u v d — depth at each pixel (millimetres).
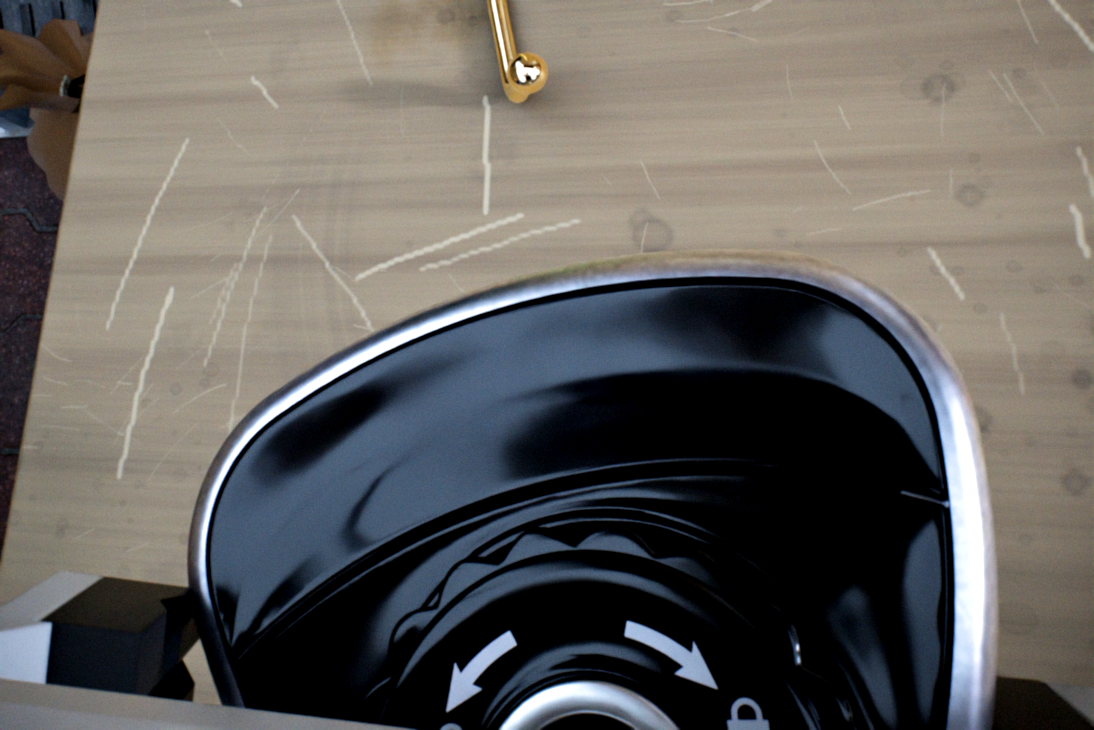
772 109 253
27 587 267
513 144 268
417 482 105
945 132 241
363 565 103
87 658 95
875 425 95
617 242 253
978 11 248
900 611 90
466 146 271
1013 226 231
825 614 91
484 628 88
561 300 106
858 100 249
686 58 263
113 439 273
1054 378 220
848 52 253
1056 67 239
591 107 266
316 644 102
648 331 104
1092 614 206
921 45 249
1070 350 221
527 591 88
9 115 1376
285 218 279
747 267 102
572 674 85
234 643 104
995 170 236
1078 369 220
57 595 102
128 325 282
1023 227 231
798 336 99
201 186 289
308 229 276
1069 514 212
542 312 106
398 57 285
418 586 101
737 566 94
